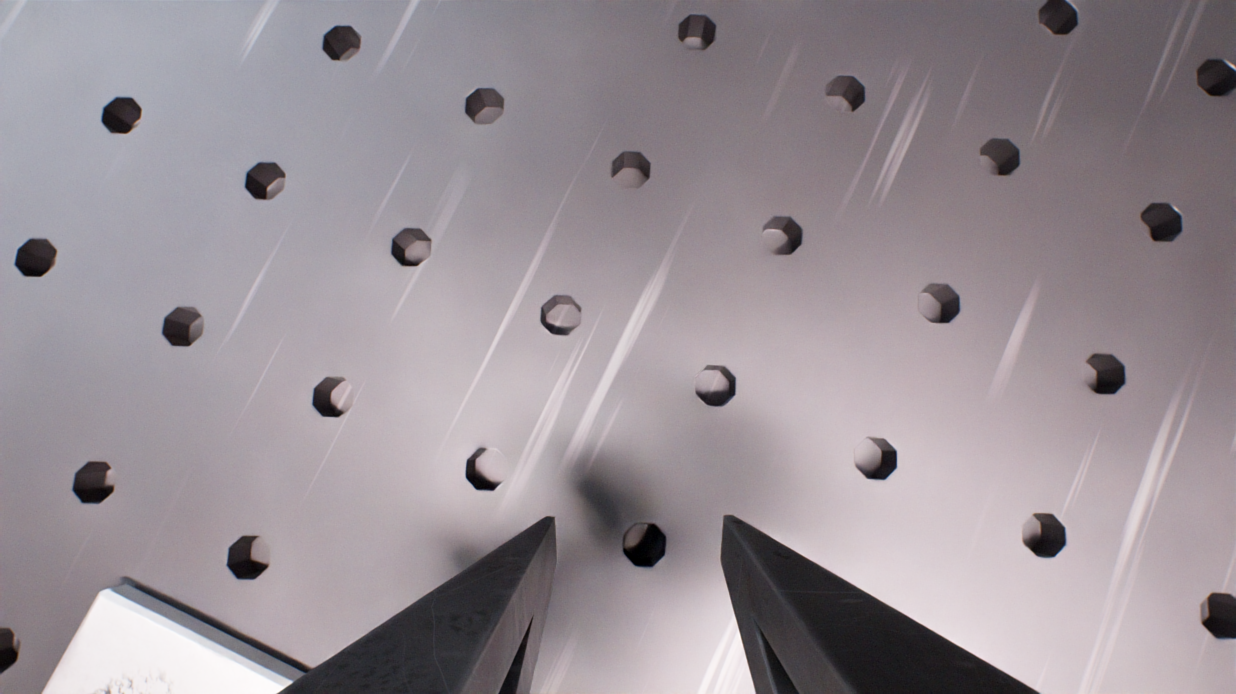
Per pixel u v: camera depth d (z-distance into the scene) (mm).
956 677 66
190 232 204
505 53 211
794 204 203
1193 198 202
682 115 208
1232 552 188
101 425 196
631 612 187
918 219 202
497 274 201
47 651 188
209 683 176
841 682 67
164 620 180
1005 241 201
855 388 195
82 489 197
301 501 193
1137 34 210
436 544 190
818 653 73
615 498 192
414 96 210
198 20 214
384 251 203
